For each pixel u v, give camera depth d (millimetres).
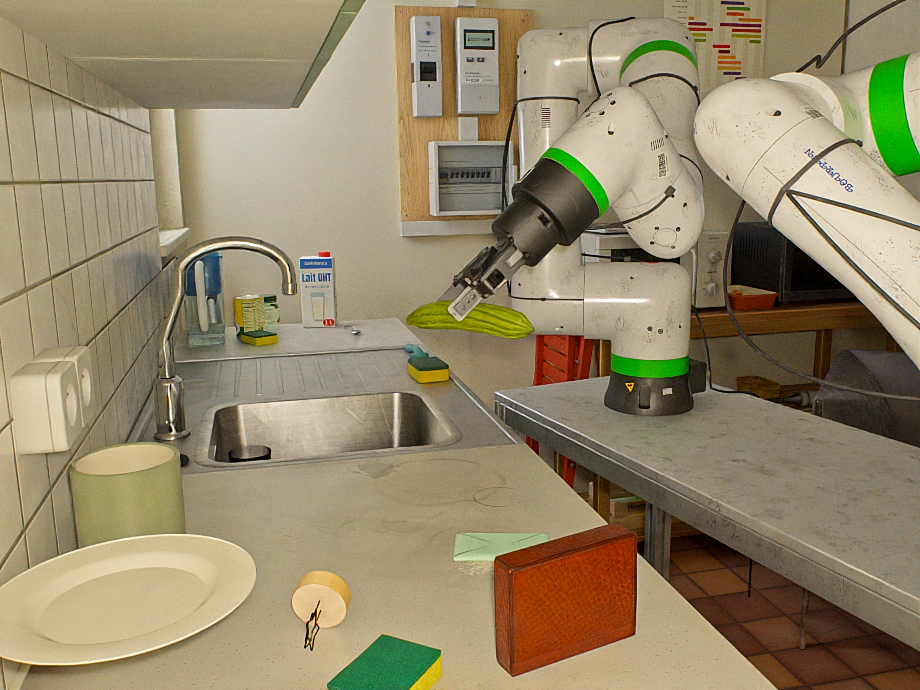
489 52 2734
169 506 803
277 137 2700
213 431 1414
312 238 2788
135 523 780
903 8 2843
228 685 675
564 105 1396
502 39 2797
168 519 803
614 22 1322
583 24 2869
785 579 2713
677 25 1349
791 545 945
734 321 874
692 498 1095
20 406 724
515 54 2817
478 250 2932
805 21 3063
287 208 2750
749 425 1359
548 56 1378
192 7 742
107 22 806
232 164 2683
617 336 1438
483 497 1060
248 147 2685
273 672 692
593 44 1355
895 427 2568
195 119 2632
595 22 1374
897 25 2874
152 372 1624
